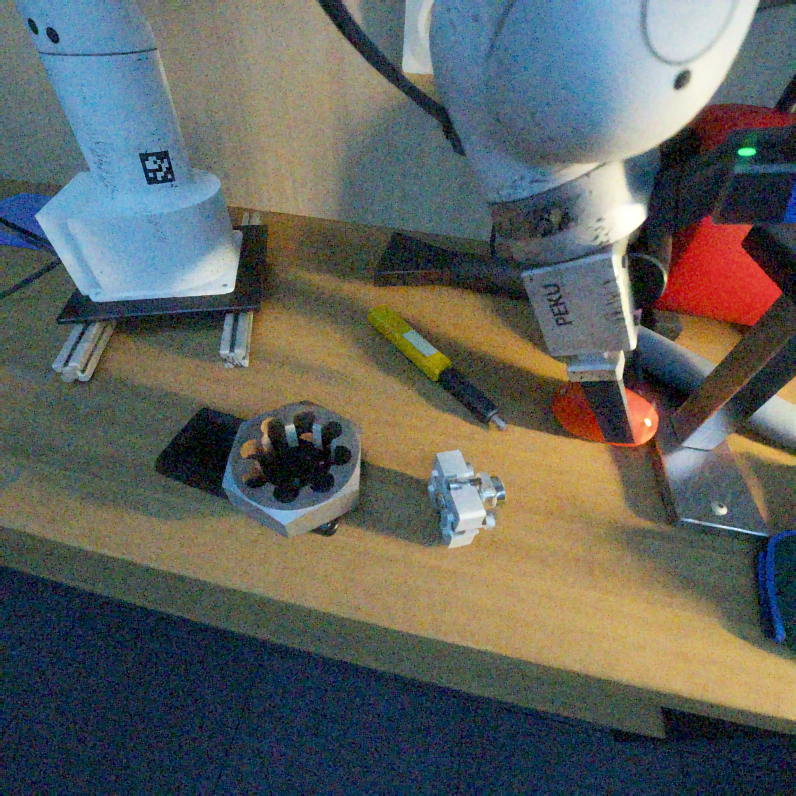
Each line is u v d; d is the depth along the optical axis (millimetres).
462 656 228
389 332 365
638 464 294
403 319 405
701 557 247
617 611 223
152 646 944
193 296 364
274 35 423
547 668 208
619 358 212
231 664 929
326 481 239
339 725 862
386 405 323
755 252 238
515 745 851
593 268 179
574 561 242
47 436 285
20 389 315
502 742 854
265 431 258
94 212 309
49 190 594
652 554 247
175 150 316
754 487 285
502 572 235
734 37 99
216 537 241
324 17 403
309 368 348
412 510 260
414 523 254
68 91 264
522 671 226
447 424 312
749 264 303
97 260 327
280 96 465
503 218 187
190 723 849
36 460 271
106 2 239
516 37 106
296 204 559
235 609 816
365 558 237
